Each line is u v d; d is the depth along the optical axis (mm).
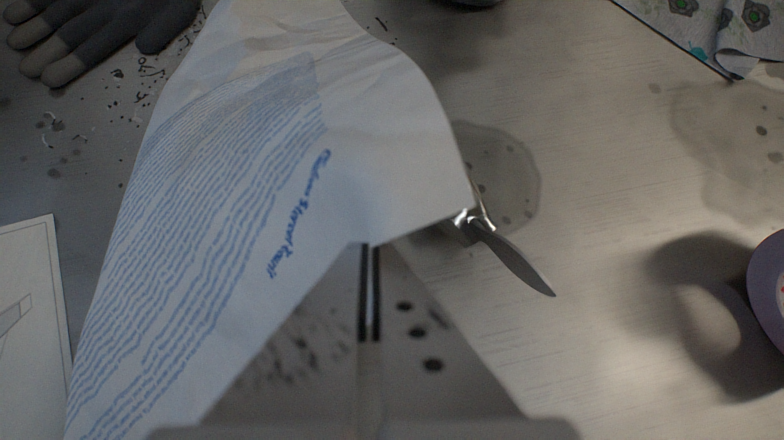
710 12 408
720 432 301
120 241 240
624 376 308
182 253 202
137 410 217
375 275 104
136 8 355
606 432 297
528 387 302
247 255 170
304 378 68
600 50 389
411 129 117
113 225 315
